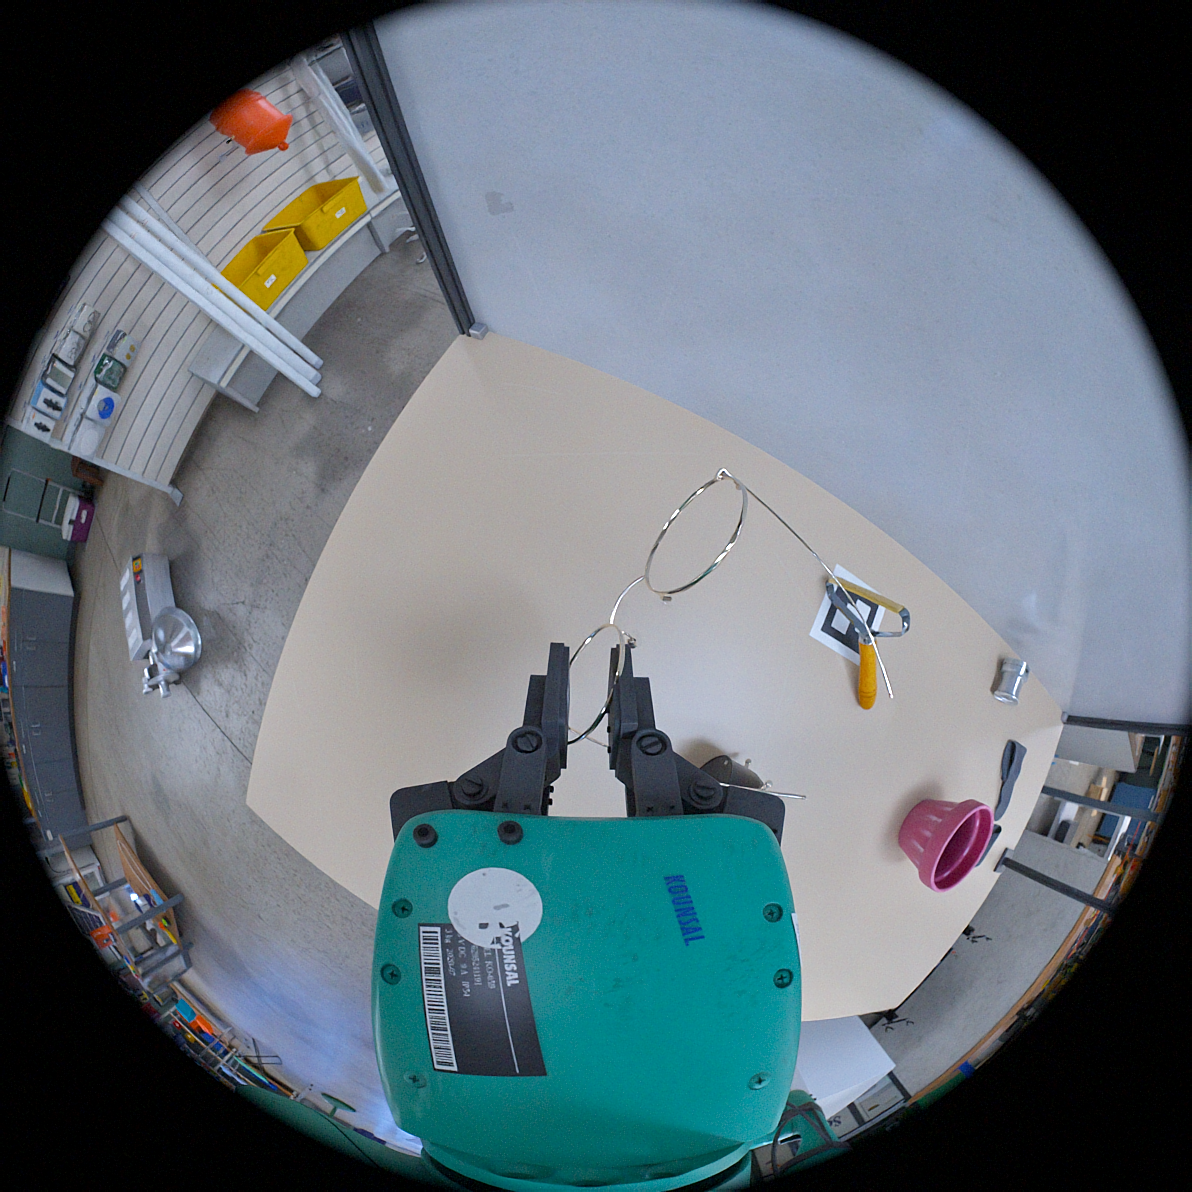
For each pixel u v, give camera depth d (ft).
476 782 0.362
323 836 1.428
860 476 1.336
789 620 1.525
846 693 1.498
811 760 1.474
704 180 0.560
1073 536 0.648
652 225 0.770
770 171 0.456
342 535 1.552
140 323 1.787
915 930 1.346
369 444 4.015
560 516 1.558
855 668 1.507
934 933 1.329
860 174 0.338
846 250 0.557
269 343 3.140
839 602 1.498
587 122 0.469
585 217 0.816
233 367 3.187
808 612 1.528
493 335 1.636
